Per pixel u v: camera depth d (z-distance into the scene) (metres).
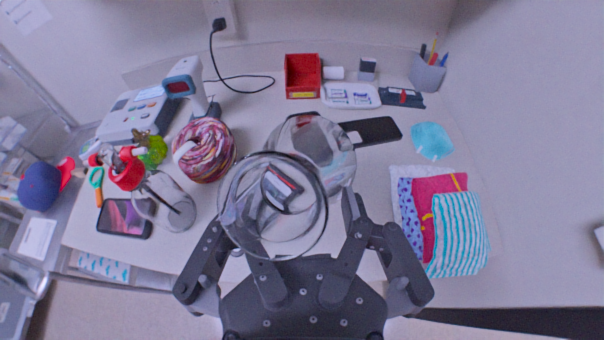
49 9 0.292
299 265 0.107
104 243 0.339
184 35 0.496
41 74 0.453
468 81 0.434
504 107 0.326
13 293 0.602
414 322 0.935
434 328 0.898
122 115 0.465
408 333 0.905
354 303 0.087
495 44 0.311
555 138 0.210
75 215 0.370
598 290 0.121
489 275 0.354
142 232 0.338
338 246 0.351
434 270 0.306
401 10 0.445
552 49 0.185
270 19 0.488
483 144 0.408
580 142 0.166
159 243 0.349
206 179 0.391
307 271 0.104
